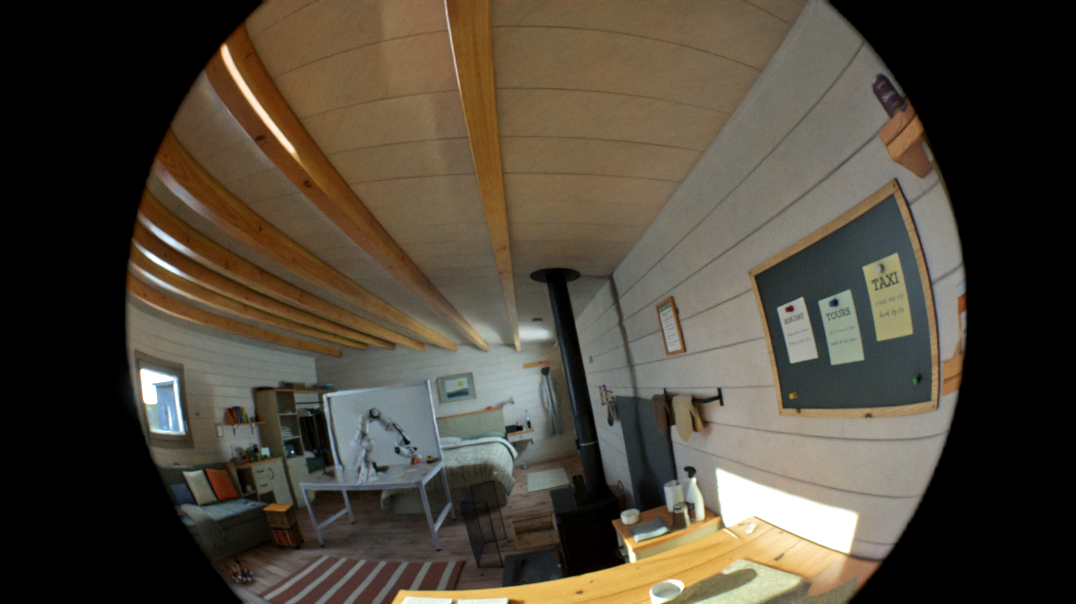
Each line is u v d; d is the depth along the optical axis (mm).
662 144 924
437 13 470
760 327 856
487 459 3747
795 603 344
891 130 191
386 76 620
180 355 2145
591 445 1938
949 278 210
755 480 904
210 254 1203
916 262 308
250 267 1613
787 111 552
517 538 2384
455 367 5747
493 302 2888
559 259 1914
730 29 470
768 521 808
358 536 2687
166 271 1342
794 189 621
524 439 5567
